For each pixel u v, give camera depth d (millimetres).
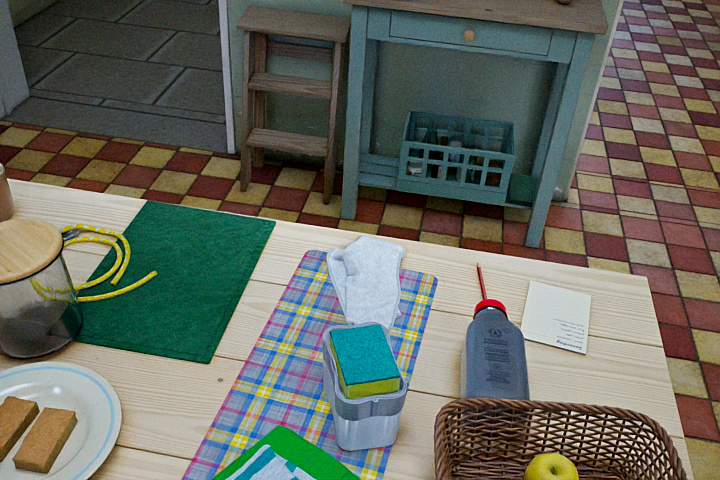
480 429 912
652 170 3122
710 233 2759
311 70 2729
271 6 2605
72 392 968
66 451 904
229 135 2972
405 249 1287
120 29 4051
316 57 2672
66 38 3904
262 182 2863
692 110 3636
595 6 2205
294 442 918
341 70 2584
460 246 2603
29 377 979
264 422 964
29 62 3630
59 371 989
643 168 3132
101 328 1083
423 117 2680
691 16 4820
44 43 3833
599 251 2623
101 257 1224
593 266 2548
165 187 2792
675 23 4686
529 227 2567
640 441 899
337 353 916
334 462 894
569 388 1047
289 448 912
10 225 1017
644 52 4238
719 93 3827
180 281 1180
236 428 954
